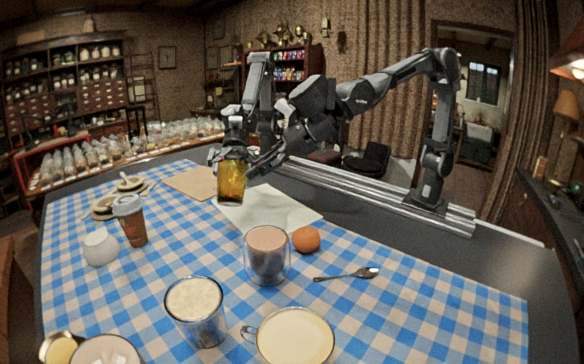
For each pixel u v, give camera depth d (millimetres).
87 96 2657
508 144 1653
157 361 252
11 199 1915
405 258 475
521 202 1042
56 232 493
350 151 3017
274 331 264
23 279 417
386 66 2297
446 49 404
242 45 3574
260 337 254
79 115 2645
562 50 524
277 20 2988
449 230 553
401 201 630
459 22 1615
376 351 282
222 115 663
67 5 1800
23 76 1691
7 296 257
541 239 662
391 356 270
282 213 658
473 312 312
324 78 394
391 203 659
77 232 510
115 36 2639
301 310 294
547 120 1328
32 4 1143
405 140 2462
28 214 2002
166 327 311
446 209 582
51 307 275
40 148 1808
